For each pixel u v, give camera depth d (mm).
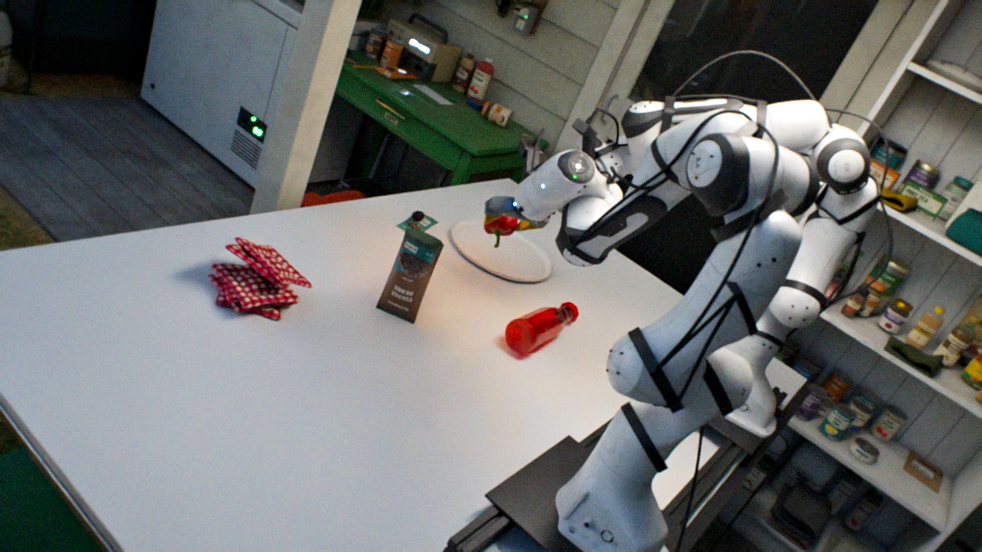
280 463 1248
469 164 2918
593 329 2062
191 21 3466
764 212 1058
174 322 1436
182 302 1495
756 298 1086
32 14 3438
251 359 1433
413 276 1657
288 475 1233
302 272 1749
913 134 2515
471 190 2560
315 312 1638
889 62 2531
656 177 1239
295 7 3149
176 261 1599
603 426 1622
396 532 1221
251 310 1549
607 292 2295
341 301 1711
